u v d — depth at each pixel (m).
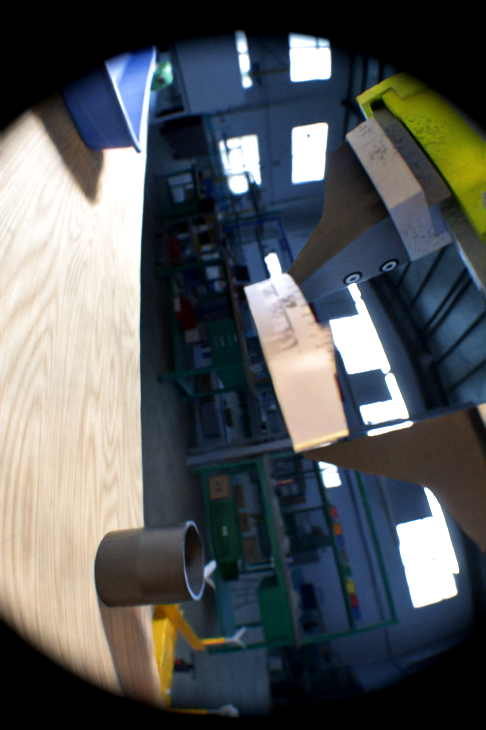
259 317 0.079
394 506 12.821
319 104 13.994
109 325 0.251
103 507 0.188
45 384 0.158
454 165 0.083
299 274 0.115
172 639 0.890
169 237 3.759
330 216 0.103
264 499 2.982
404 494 12.863
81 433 0.183
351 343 16.482
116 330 0.263
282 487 11.304
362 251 0.103
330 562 12.231
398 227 0.094
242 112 13.985
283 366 0.073
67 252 0.201
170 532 0.174
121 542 0.172
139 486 0.247
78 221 0.223
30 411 0.142
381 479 5.001
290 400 0.073
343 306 17.428
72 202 0.216
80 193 0.231
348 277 0.118
